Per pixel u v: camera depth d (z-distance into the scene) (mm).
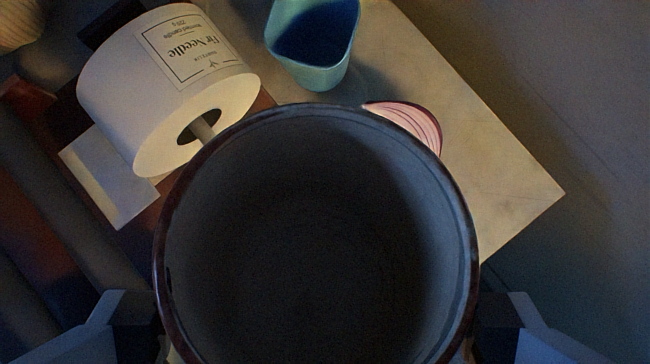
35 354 123
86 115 529
